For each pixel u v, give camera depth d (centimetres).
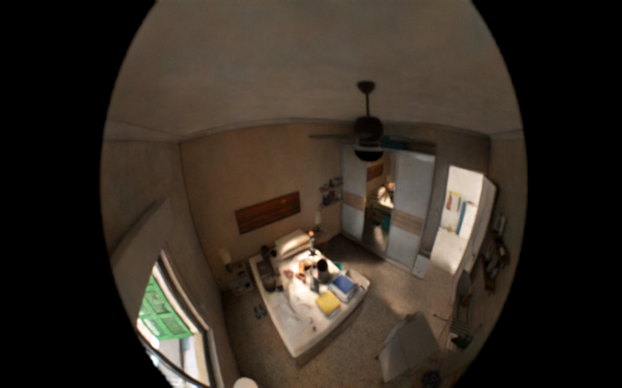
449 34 14.3
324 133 321.7
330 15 26.3
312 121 294.9
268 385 79.4
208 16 14.7
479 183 191.8
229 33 25.0
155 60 12.5
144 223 34.1
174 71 24.6
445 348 58.6
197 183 171.9
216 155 188.5
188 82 37.7
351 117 280.3
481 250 82.7
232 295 212.2
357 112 212.1
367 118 82.2
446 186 192.3
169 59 17.6
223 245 212.5
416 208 218.1
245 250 242.9
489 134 81.3
